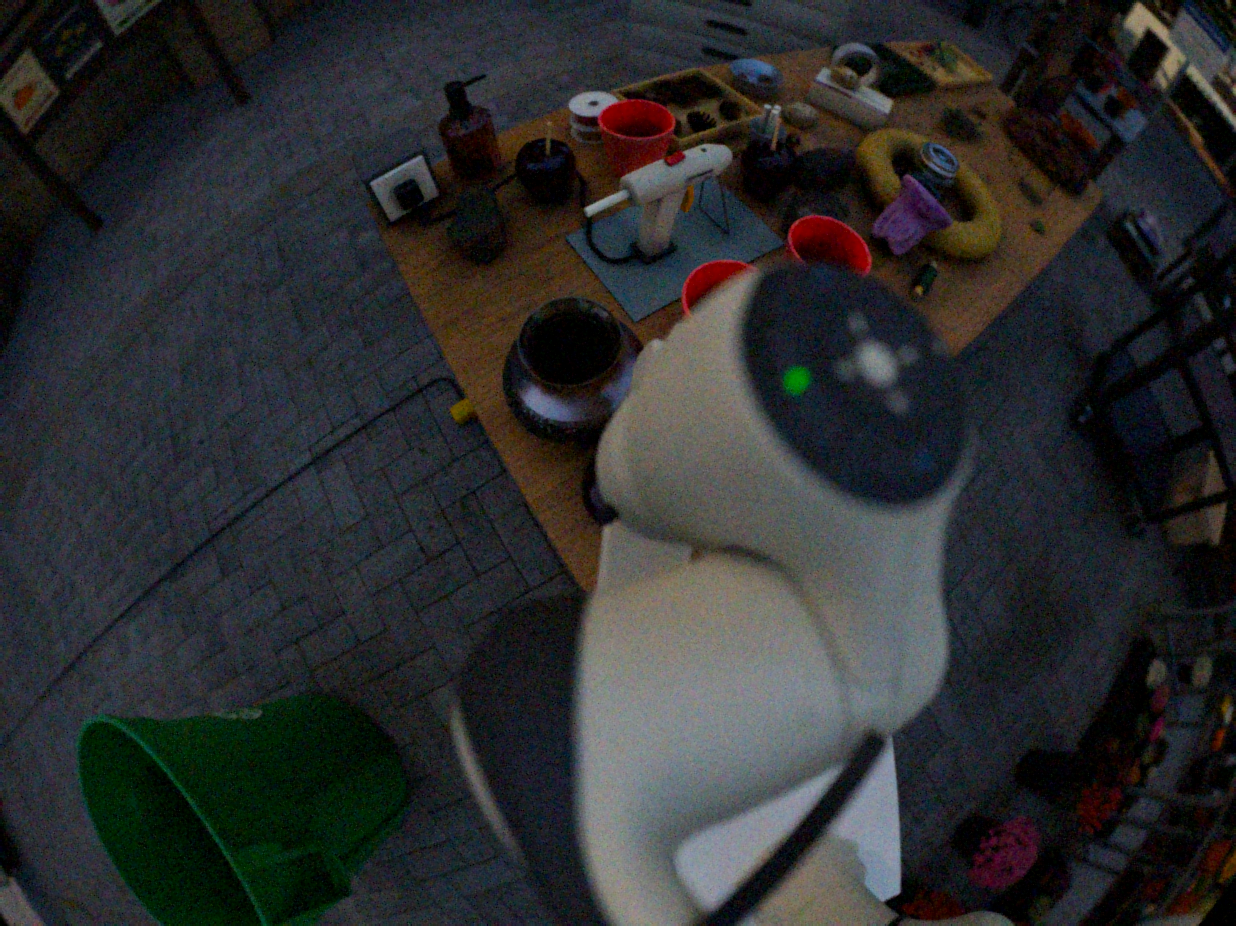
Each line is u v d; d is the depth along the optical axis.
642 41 1.512
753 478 0.102
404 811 0.984
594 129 0.653
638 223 0.620
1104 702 0.960
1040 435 1.330
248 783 0.547
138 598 1.218
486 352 0.569
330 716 1.001
